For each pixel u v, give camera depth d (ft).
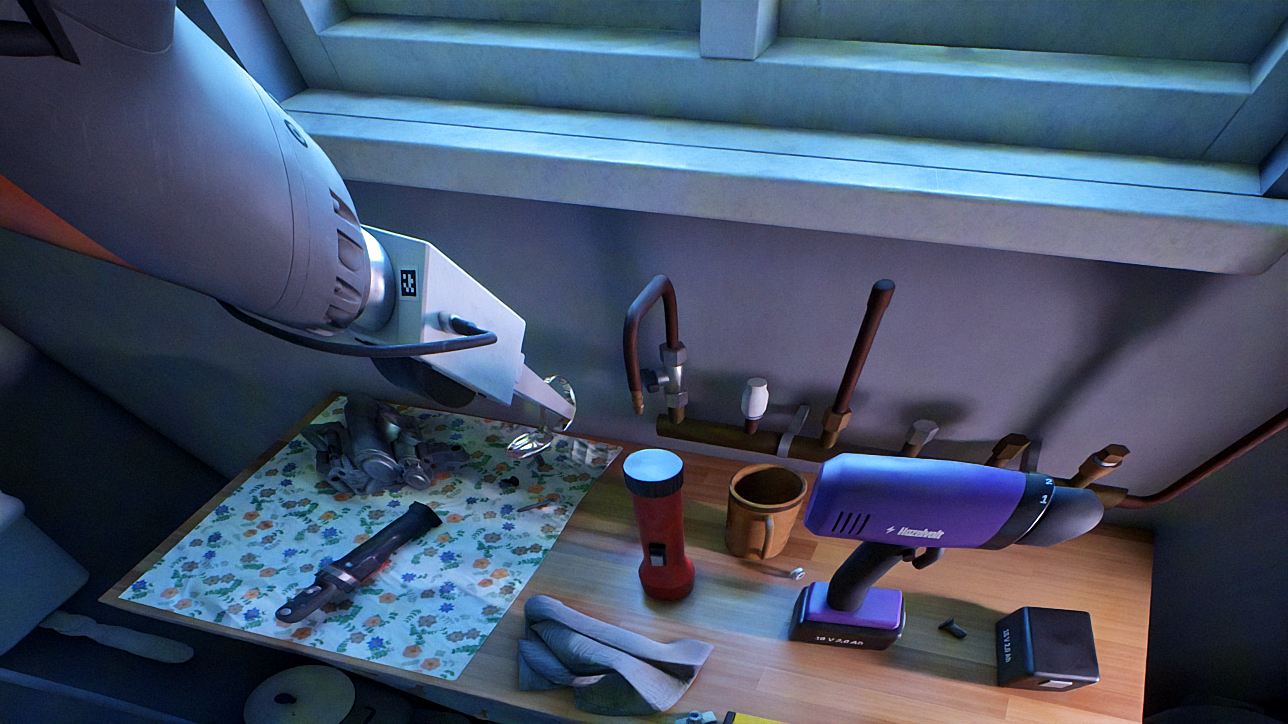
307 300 0.685
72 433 2.529
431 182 1.074
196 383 2.252
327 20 1.059
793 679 1.438
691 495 1.752
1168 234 0.852
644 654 1.341
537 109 1.068
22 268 1.810
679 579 1.446
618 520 1.710
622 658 1.320
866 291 1.156
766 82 0.952
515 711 2.405
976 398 1.346
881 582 1.576
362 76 1.103
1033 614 1.345
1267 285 0.961
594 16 0.998
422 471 1.713
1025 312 1.114
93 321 2.006
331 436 1.687
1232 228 0.825
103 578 2.875
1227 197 0.847
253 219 0.576
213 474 3.172
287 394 2.154
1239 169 0.888
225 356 2.007
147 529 2.973
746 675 1.447
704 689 1.431
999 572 1.583
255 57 1.050
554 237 1.218
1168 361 1.136
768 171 0.924
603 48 0.975
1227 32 0.832
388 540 1.568
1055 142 0.931
